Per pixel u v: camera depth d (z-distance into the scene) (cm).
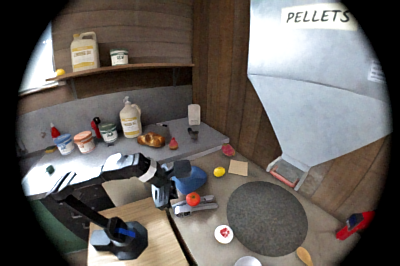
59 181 23.9
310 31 17.2
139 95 102.0
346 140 17.6
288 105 27.9
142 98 104.5
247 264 25.4
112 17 63.2
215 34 79.7
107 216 53.3
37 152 58.0
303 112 25.0
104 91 84.0
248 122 76.4
